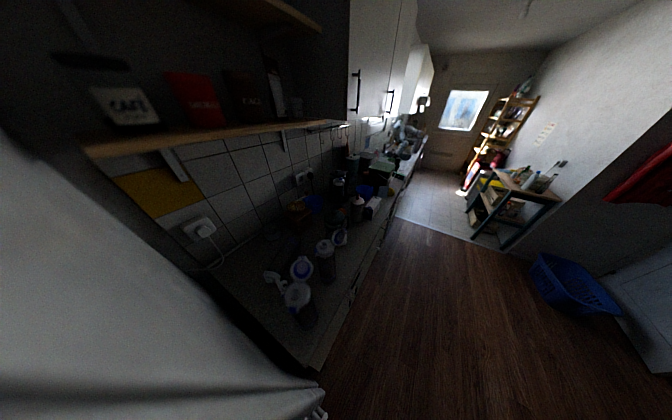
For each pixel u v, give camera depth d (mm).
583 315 1230
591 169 1219
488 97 3029
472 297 1406
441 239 2018
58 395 64
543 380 963
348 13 487
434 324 1218
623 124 1095
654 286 1131
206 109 378
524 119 2442
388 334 1153
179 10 372
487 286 1498
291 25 473
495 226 2054
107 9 293
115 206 384
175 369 124
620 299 1284
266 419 171
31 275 88
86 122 314
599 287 1258
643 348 1057
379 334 1151
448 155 3858
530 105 2337
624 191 1071
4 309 65
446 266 1675
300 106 664
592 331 1195
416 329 1186
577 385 943
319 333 476
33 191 159
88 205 272
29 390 57
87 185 339
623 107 1130
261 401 193
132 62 339
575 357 1060
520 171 1827
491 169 2715
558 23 1670
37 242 111
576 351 1088
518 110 2781
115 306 127
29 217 124
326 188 1278
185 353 153
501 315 1285
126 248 259
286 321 498
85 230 190
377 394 903
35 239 112
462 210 2613
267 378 287
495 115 2954
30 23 238
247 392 211
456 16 1712
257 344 489
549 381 959
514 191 1515
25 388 56
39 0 238
